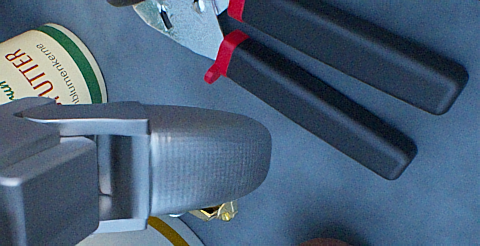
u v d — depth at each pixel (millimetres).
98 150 118
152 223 461
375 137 270
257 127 117
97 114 106
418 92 239
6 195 82
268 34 276
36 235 88
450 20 231
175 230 461
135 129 104
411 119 270
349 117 275
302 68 296
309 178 340
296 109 290
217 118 114
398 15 245
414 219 304
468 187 271
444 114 257
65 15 414
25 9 446
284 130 331
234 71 304
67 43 410
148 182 110
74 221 98
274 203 377
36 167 86
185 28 320
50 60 397
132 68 396
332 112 277
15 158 88
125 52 391
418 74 235
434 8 233
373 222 326
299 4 256
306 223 366
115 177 120
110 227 113
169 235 455
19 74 381
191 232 466
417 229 307
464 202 277
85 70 412
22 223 85
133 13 362
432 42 242
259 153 117
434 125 264
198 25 312
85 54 414
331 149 315
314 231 366
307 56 290
